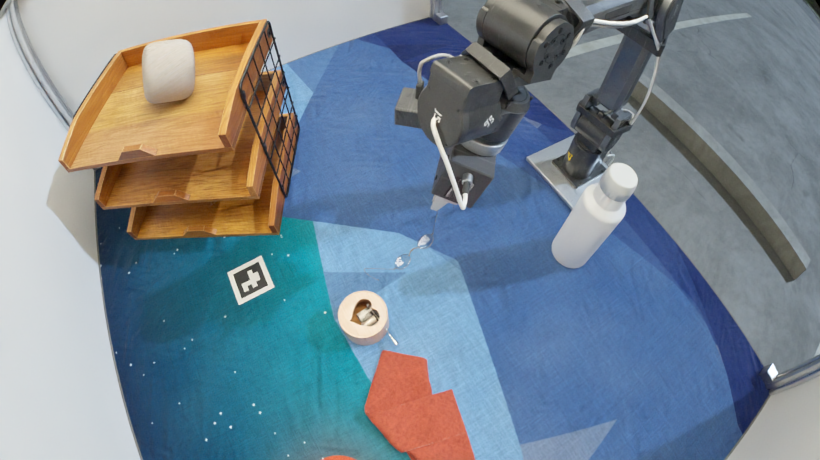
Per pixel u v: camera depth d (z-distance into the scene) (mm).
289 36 892
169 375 562
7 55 392
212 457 503
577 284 647
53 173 574
